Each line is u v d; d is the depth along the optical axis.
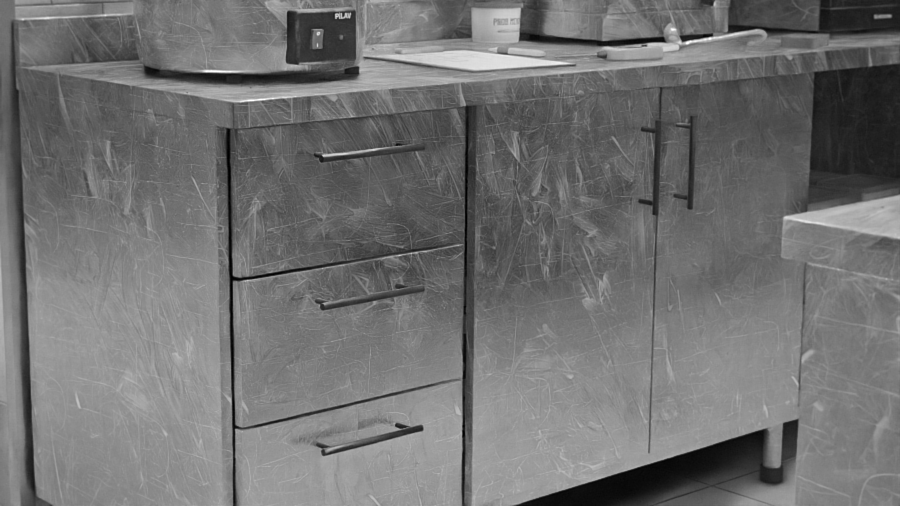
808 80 3.448
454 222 2.879
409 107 2.746
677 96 3.197
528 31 3.597
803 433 1.680
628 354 3.219
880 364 1.604
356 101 2.674
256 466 2.684
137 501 2.872
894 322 1.587
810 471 1.680
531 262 3.013
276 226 2.638
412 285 2.839
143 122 2.709
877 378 1.609
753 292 3.437
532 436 3.083
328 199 2.696
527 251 3.002
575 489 3.620
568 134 3.024
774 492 3.613
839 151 4.398
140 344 2.801
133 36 3.114
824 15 3.714
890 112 4.272
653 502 3.547
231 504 2.693
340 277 2.736
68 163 2.897
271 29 2.731
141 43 2.827
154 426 2.802
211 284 2.627
